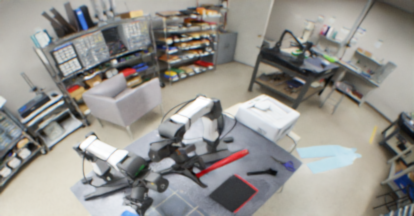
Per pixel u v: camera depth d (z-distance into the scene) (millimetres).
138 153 1065
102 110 1713
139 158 509
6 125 1330
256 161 1051
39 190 1947
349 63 2043
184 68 2486
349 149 2221
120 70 1998
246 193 969
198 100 563
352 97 2911
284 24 2268
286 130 1118
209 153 1022
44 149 2178
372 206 1914
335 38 1884
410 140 1776
